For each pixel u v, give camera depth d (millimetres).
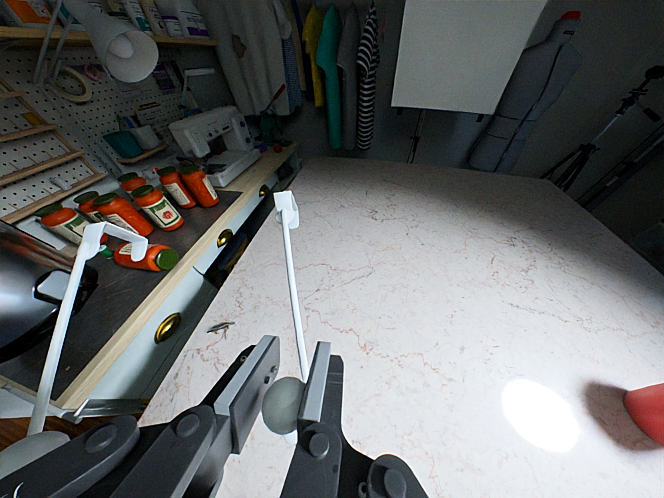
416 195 705
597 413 260
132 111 730
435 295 419
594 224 599
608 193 1405
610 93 1075
